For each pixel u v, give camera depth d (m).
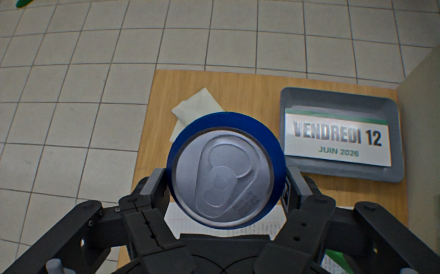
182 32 1.795
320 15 1.688
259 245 0.092
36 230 1.584
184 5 1.859
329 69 1.579
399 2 1.635
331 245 0.113
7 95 1.881
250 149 0.133
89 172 1.626
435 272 0.070
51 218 1.589
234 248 0.092
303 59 1.620
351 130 0.529
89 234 0.125
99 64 1.822
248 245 0.093
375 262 0.092
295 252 0.074
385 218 0.097
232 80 0.605
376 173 0.506
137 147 1.622
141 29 1.852
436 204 0.407
